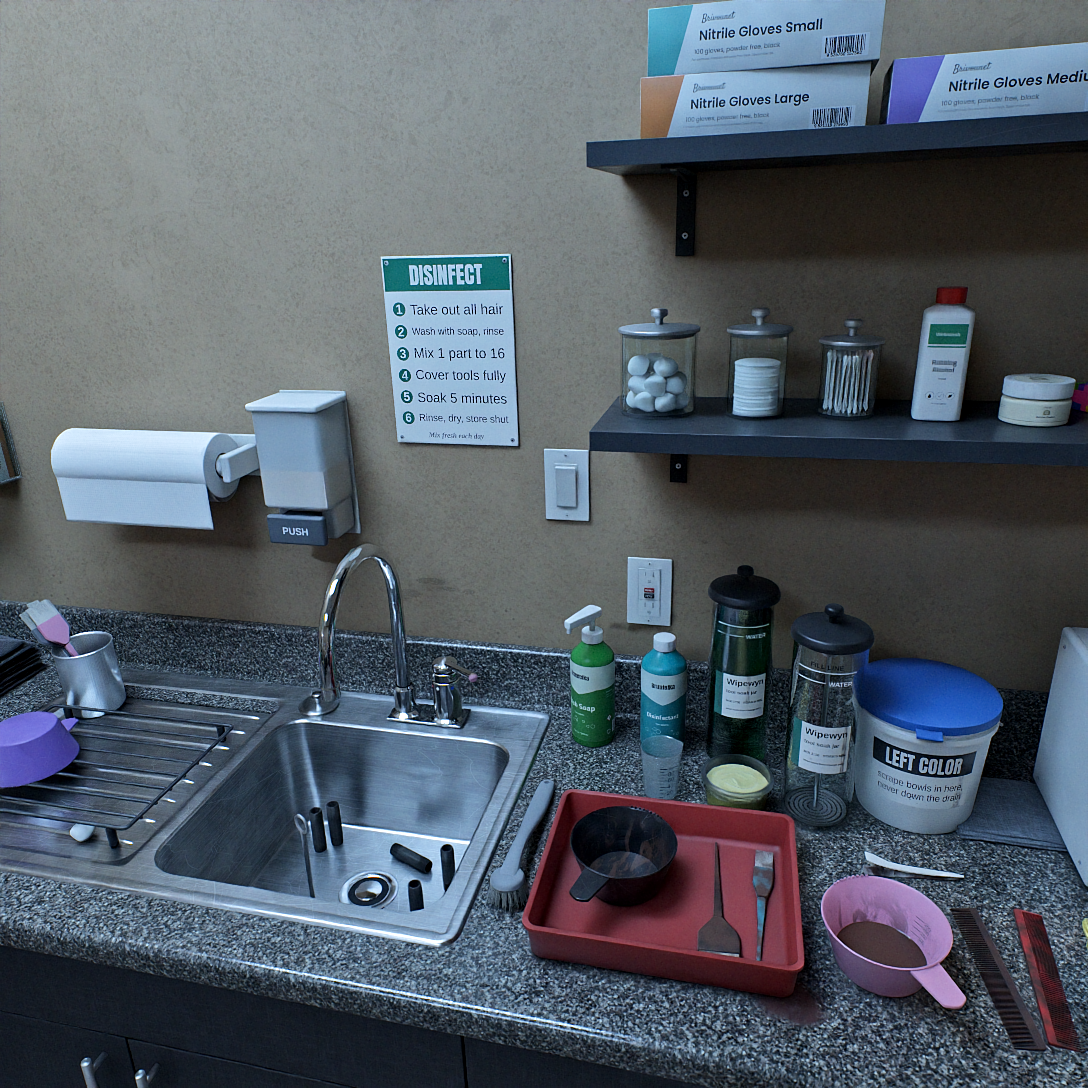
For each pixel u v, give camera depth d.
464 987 0.916
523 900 1.032
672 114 0.950
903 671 1.174
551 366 1.259
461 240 1.227
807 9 0.885
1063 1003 0.879
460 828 1.410
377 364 1.325
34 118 1.319
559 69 1.119
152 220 1.331
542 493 1.333
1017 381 0.990
